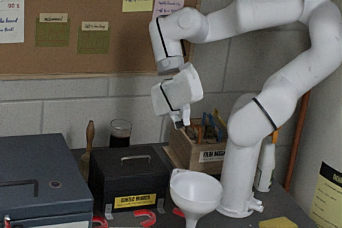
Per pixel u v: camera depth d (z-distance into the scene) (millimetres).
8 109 1949
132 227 1713
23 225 1542
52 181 1622
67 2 1877
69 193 1592
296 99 1701
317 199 2109
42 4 1852
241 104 1763
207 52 2137
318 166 2093
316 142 2094
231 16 1748
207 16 1802
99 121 2084
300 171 2193
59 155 1739
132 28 1988
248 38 2177
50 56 1922
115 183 1772
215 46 2140
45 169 1670
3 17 1823
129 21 1975
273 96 1670
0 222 1517
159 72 1738
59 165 1696
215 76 2186
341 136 2001
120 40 1988
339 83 1982
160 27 1732
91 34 1942
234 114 1726
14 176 1622
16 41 1864
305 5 1743
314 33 1650
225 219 1863
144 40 2020
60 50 1927
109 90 2054
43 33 1884
